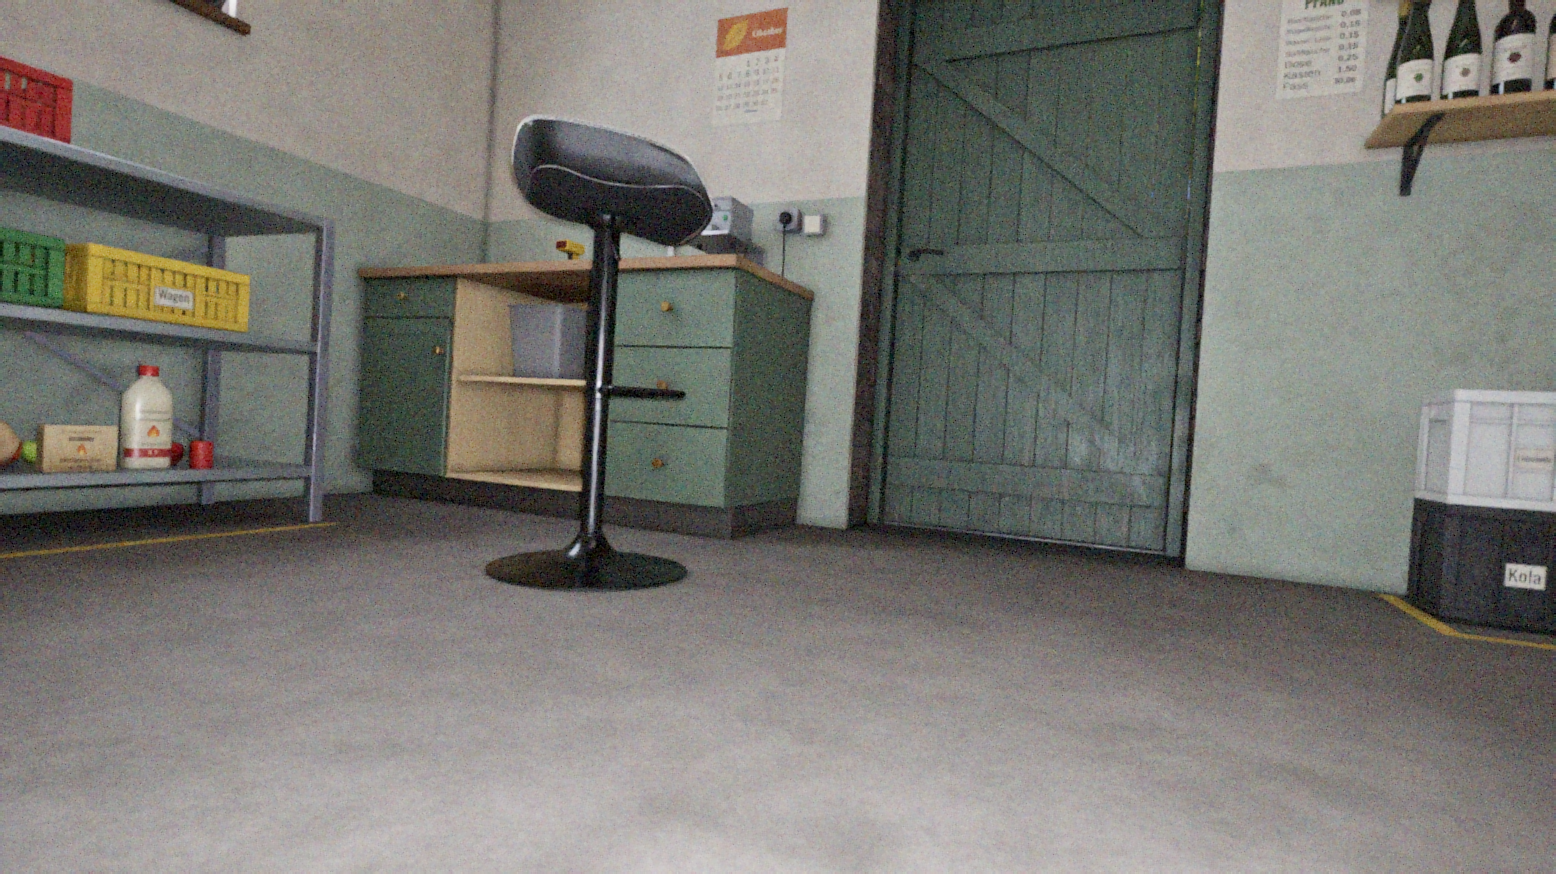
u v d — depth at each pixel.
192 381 2.457
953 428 2.968
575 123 1.523
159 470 1.897
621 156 1.569
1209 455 2.332
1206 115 2.576
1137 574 2.201
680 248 3.093
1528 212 2.034
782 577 1.849
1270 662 1.357
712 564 1.962
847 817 0.727
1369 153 2.176
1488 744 1.020
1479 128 2.000
